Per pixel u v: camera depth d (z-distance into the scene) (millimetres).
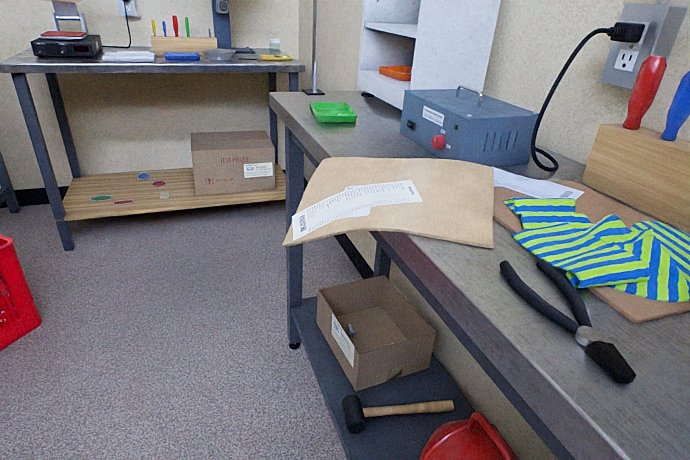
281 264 2064
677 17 623
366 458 1010
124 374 1439
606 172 657
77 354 1505
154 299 1787
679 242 521
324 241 2275
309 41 2335
